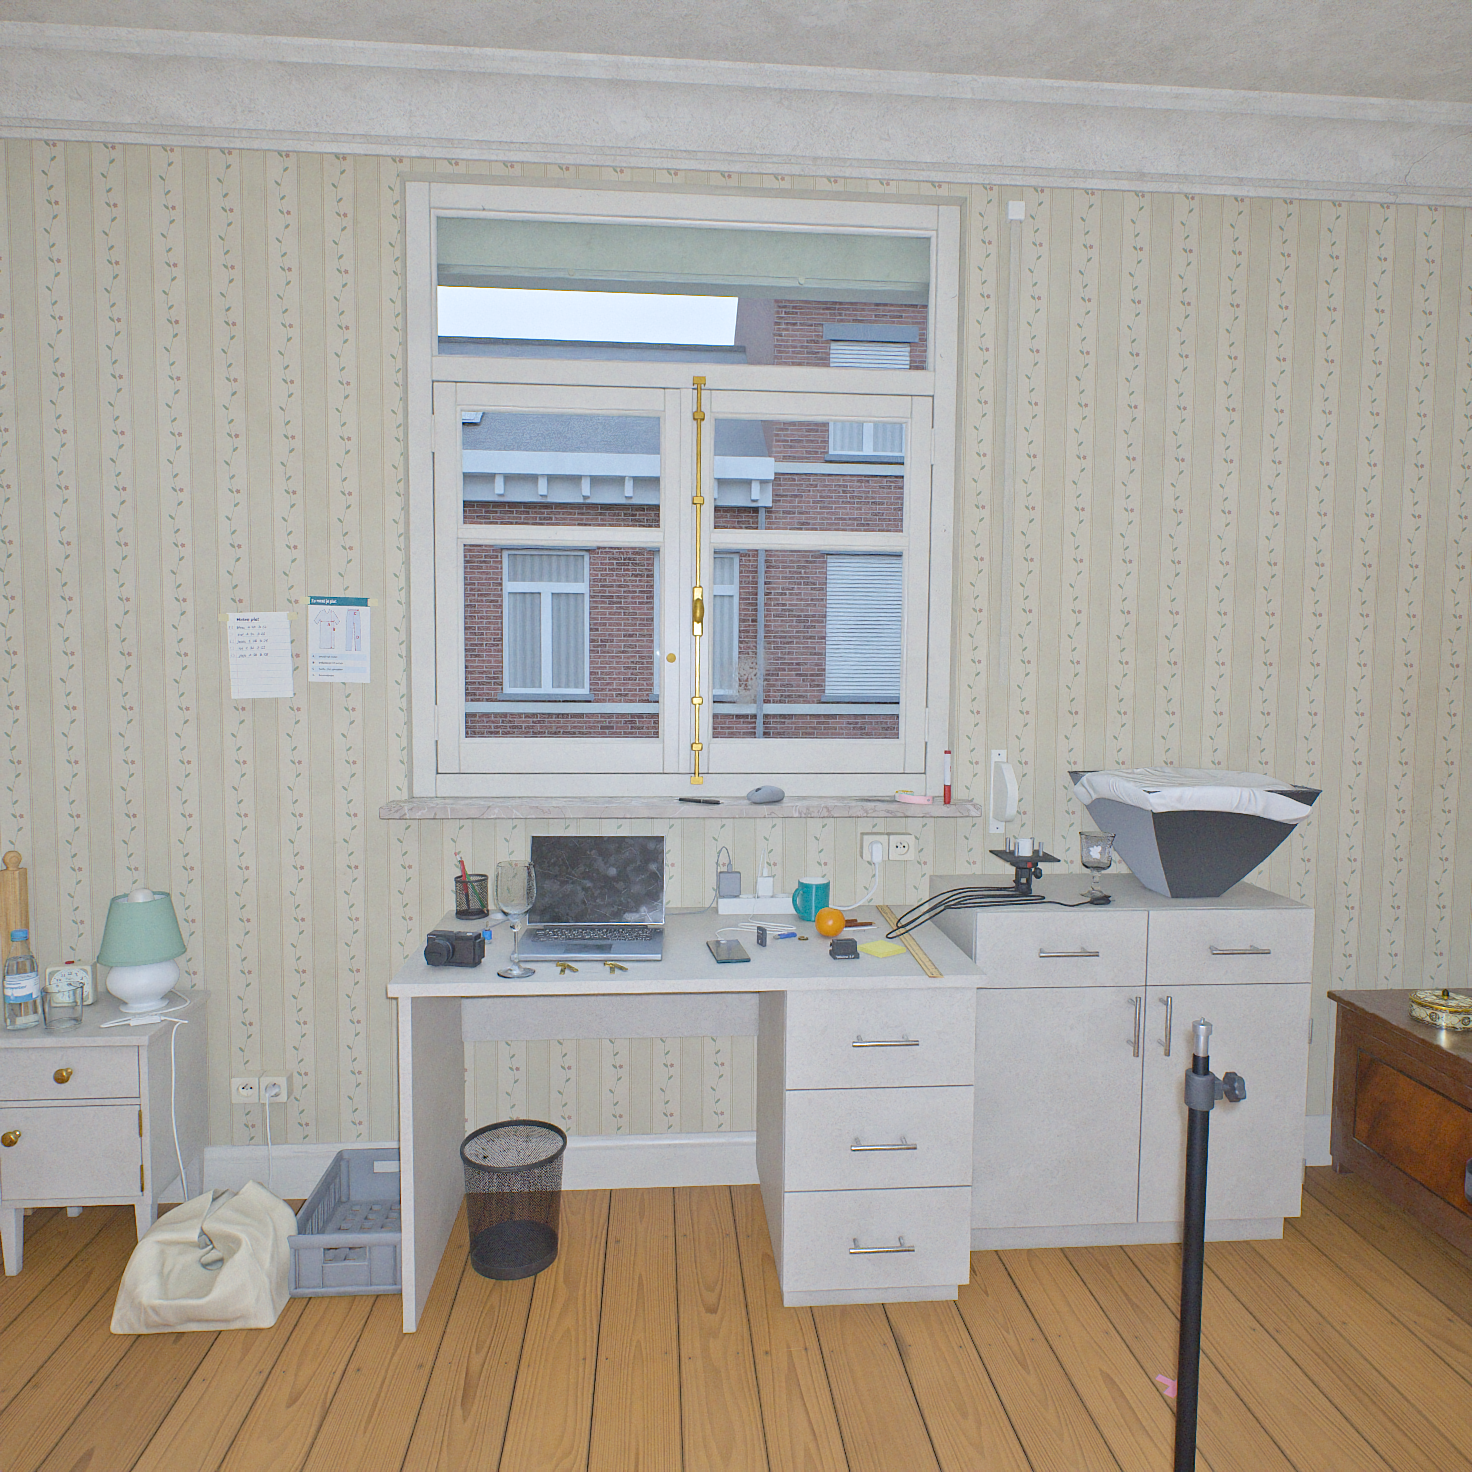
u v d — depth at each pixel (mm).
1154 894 2489
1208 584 2705
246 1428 1834
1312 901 2790
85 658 2492
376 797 2570
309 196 2460
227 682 2522
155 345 2455
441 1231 2342
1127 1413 1890
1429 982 2834
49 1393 1916
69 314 2435
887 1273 2151
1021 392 2630
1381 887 2803
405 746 2567
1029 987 2327
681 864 2644
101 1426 1835
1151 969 2341
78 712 2499
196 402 2472
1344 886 2794
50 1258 2343
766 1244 2425
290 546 2512
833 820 2668
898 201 2615
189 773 2530
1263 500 2701
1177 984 2349
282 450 2495
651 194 2571
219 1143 2598
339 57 2315
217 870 2551
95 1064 2249
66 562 2473
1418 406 2718
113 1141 2263
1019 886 2497
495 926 2444
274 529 2506
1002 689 2680
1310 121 2522
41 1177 2256
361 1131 2625
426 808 2463
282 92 2381
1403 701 2771
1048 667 2686
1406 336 2702
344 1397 1913
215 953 2565
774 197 2599
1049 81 2415
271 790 2548
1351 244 2673
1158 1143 2372
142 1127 2266
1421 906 2816
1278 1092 2387
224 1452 1778
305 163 2454
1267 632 2727
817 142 2508
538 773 2664
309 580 2521
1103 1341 2089
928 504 2683
